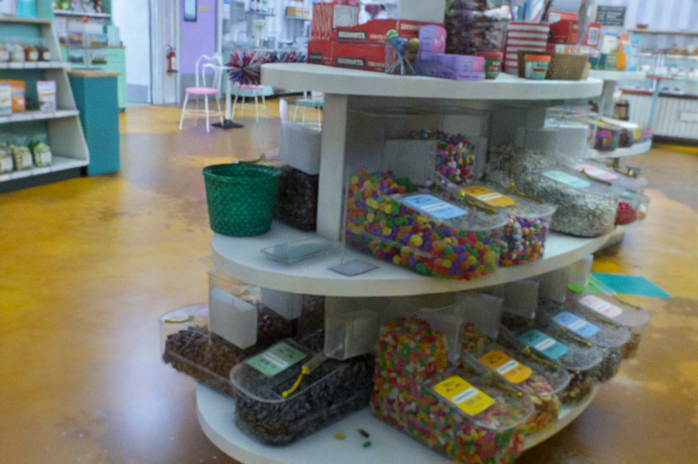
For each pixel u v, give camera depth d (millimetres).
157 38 9823
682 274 3635
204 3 10800
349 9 1700
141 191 4662
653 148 8882
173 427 1920
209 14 10975
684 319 2995
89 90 4844
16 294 2774
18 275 2981
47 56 4601
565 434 2020
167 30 9999
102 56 4931
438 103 1751
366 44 1630
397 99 1628
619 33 12384
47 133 5019
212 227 1622
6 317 2554
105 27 8336
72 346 2360
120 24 9966
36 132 4924
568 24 1951
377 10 1877
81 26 4813
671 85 11716
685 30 11769
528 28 1919
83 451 1785
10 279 2929
